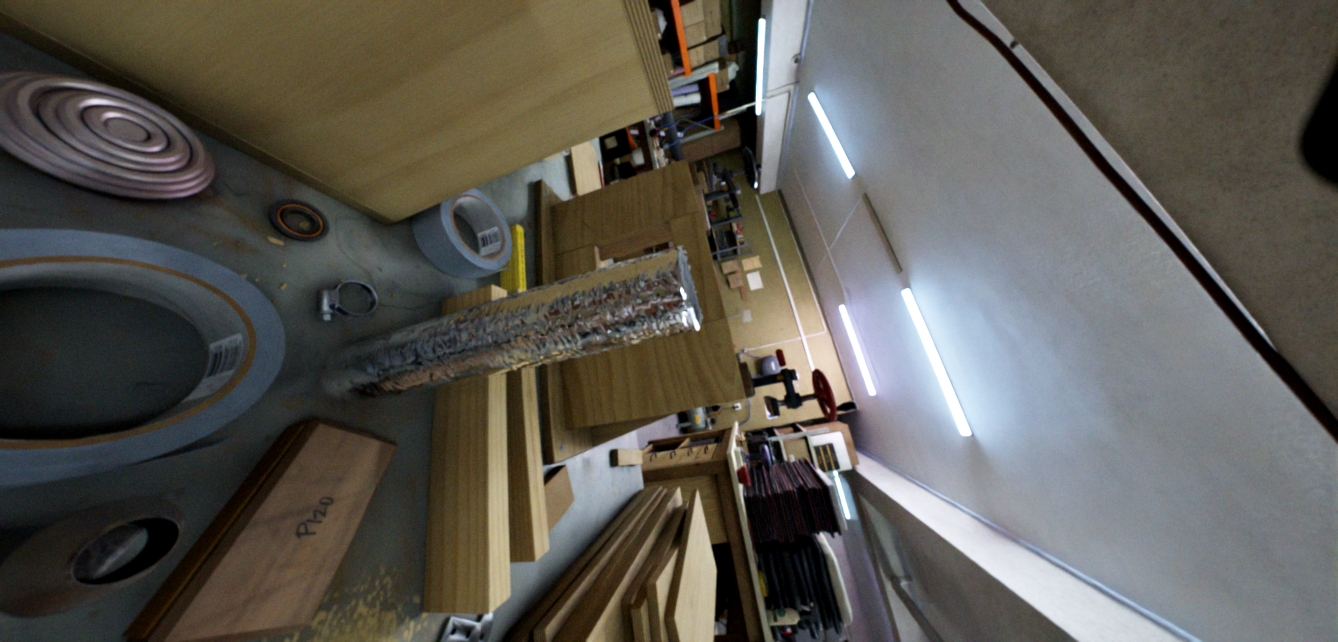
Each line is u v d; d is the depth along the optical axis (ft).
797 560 4.902
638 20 0.553
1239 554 2.794
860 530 17.122
